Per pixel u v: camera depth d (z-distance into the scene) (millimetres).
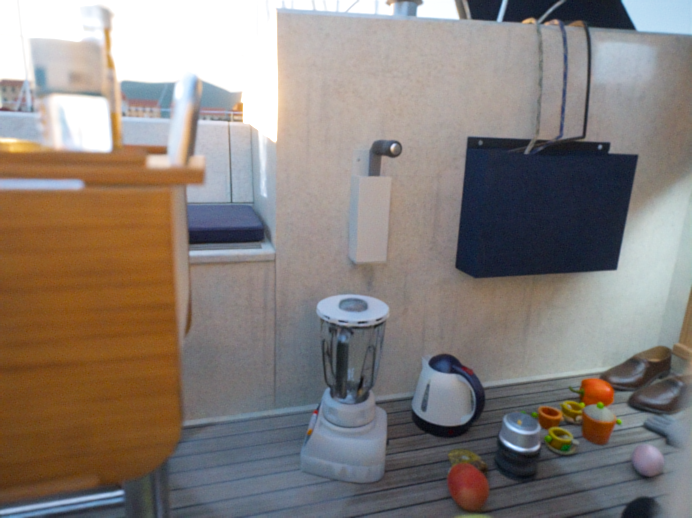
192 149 627
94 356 421
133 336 426
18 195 373
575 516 876
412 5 1311
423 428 1115
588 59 1178
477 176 1128
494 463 1010
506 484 953
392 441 1077
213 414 1156
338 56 1031
